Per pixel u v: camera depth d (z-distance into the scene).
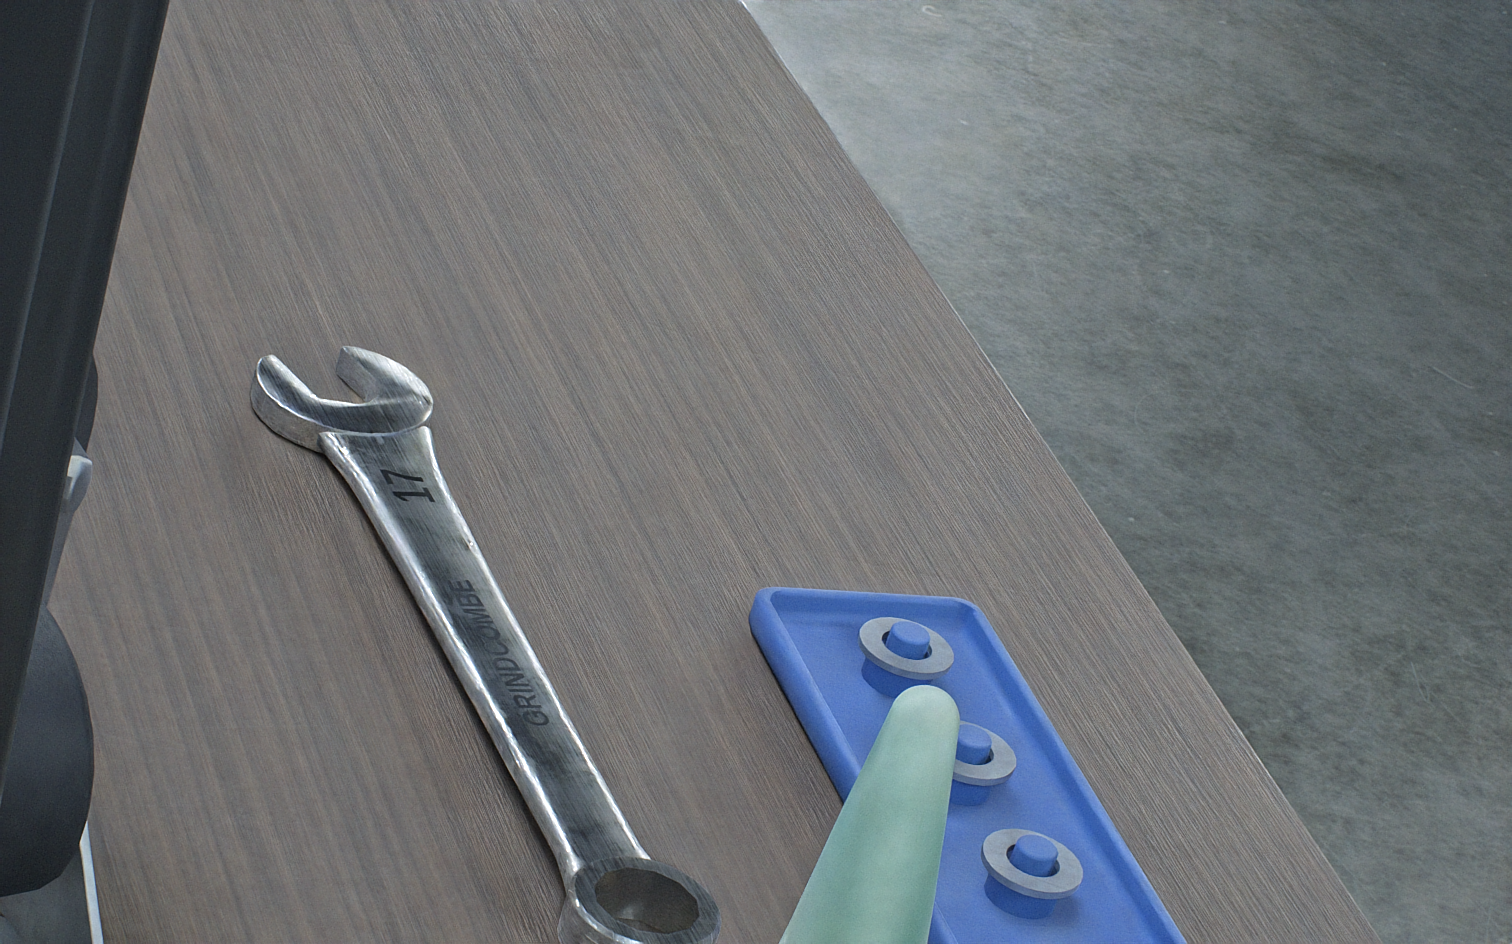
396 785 0.747
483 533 0.834
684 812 0.765
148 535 0.799
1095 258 3.184
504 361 0.902
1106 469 2.872
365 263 0.925
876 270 0.994
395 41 1.037
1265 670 2.680
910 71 3.417
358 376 0.869
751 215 1.003
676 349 0.929
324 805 0.735
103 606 0.772
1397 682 2.715
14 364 0.430
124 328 0.869
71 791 0.579
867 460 0.907
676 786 0.772
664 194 1.000
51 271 0.425
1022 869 0.757
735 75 1.076
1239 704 2.632
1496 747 2.673
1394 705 2.686
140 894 0.696
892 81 3.387
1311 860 0.809
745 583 0.845
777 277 0.976
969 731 0.788
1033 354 3.003
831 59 3.393
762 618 0.821
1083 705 0.839
